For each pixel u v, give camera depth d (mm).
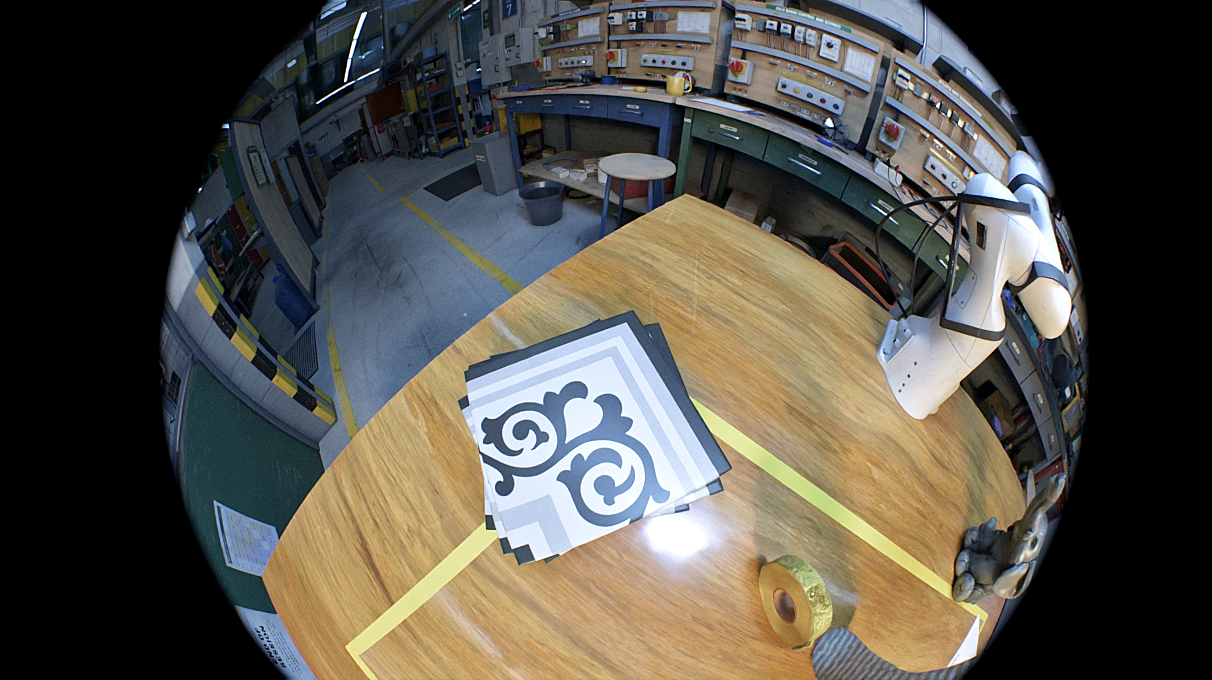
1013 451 582
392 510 235
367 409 1021
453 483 265
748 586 215
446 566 212
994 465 224
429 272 1538
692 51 857
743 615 197
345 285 1527
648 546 243
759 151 856
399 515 234
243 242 1393
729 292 432
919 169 568
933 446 280
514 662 161
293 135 1364
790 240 1442
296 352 1166
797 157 769
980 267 146
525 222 1813
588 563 232
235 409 320
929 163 489
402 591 183
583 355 293
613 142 1913
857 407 325
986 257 129
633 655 177
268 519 279
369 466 259
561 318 392
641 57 1023
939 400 273
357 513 222
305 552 159
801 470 282
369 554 197
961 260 475
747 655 167
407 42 1711
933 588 145
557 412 259
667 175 939
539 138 2345
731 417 320
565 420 255
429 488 258
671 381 280
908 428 302
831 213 1250
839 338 393
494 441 240
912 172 607
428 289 1451
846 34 321
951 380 236
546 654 172
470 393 265
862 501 253
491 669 150
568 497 218
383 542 211
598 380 278
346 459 257
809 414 321
